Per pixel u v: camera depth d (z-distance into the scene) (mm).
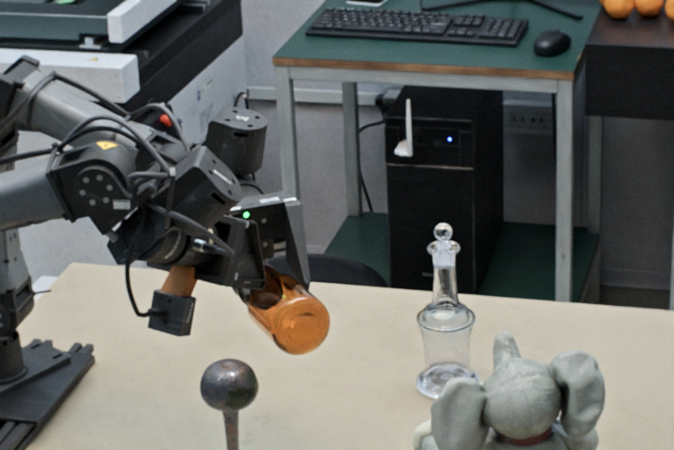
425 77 3305
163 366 2385
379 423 2218
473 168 3451
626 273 4128
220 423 2236
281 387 2316
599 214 3844
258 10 4105
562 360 1940
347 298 2552
